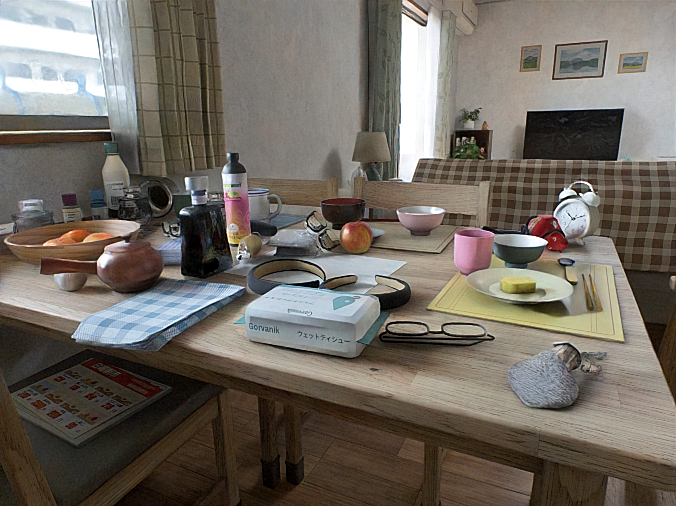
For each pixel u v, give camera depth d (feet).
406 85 20.436
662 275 6.437
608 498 2.888
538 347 1.802
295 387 1.674
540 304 2.195
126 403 3.028
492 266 2.797
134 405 3.020
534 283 2.270
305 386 1.652
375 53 10.644
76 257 2.799
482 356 1.741
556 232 3.115
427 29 14.694
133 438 2.732
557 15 17.354
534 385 1.495
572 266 2.766
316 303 1.842
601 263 2.858
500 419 1.368
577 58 17.382
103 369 3.476
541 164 7.084
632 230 6.305
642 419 1.354
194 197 2.666
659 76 16.486
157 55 4.927
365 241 3.107
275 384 1.713
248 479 4.371
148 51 4.728
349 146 10.383
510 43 18.263
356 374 1.632
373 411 1.549
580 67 17.415
